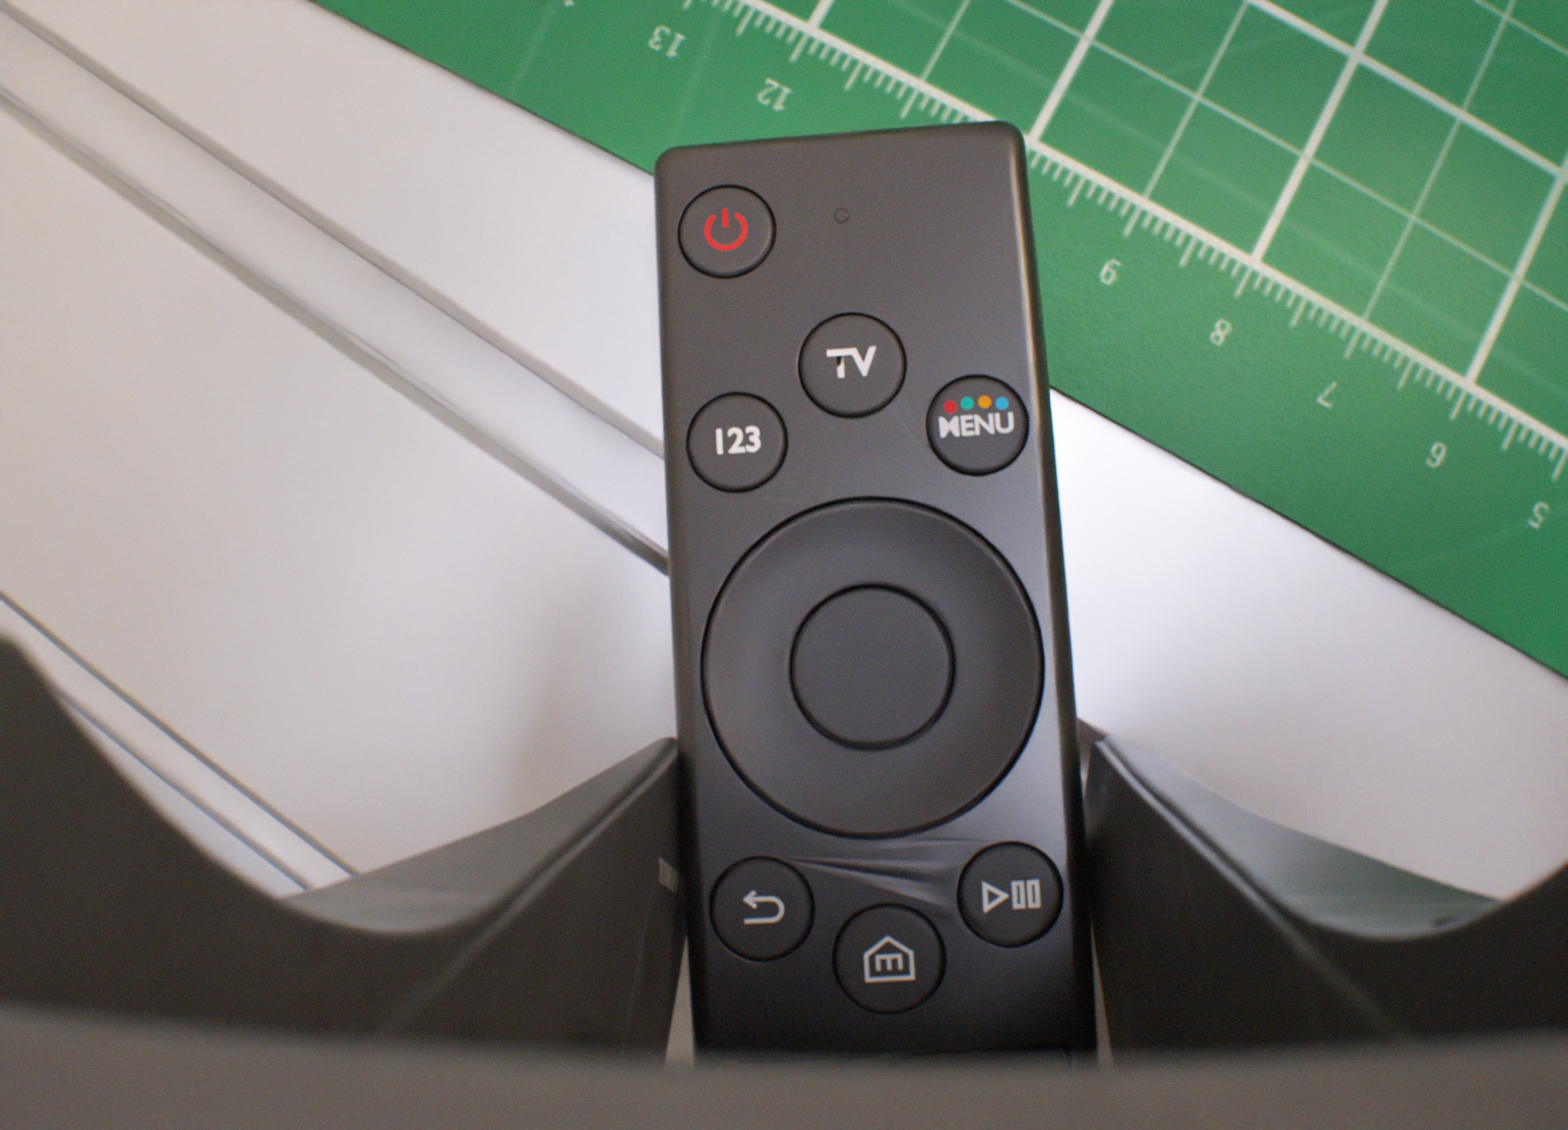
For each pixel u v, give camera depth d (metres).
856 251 0.146
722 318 0.146
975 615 0.139
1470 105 0.155
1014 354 0.143
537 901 0.091
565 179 0.163
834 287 0.146
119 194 0.167
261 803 0.161
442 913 0.082
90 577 0.164
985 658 0.139
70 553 0.164
